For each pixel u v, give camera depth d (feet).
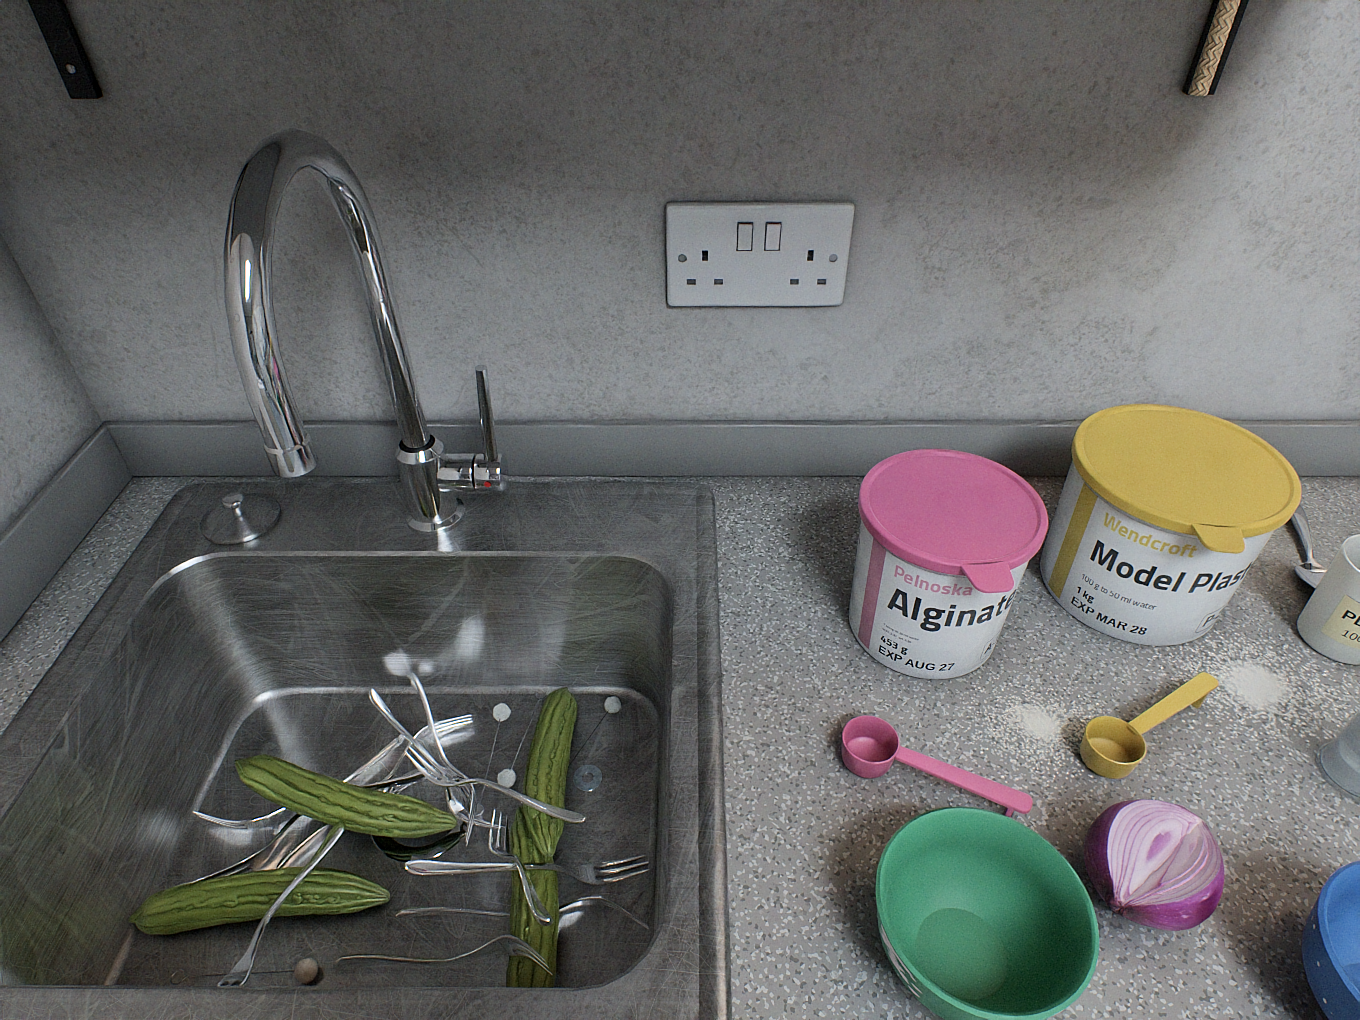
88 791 2.075
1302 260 2.268
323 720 2.689
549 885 2.155
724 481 2.695
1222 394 2.541
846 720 2.011
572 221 2.213
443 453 2.406
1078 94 2.007
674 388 2.541
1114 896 1.560
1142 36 1.927
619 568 2.469
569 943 2.171
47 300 2.369
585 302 2.362
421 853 2.350
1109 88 1.998
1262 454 2.097
